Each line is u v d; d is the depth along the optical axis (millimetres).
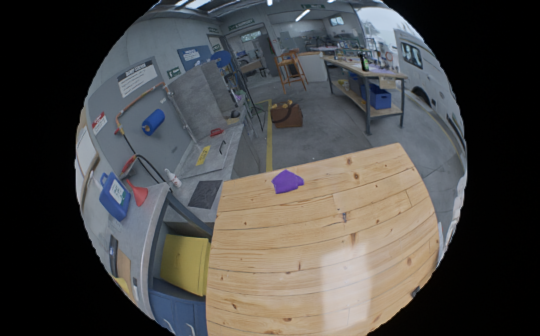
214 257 404
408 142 1304
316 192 480
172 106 1331
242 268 361
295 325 185
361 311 150
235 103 1947
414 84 1898
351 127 1834
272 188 548
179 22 1146
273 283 308
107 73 298
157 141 1095
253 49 6338
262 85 4503
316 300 237
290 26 5311
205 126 1644
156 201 468
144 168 903
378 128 1658
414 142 1257
